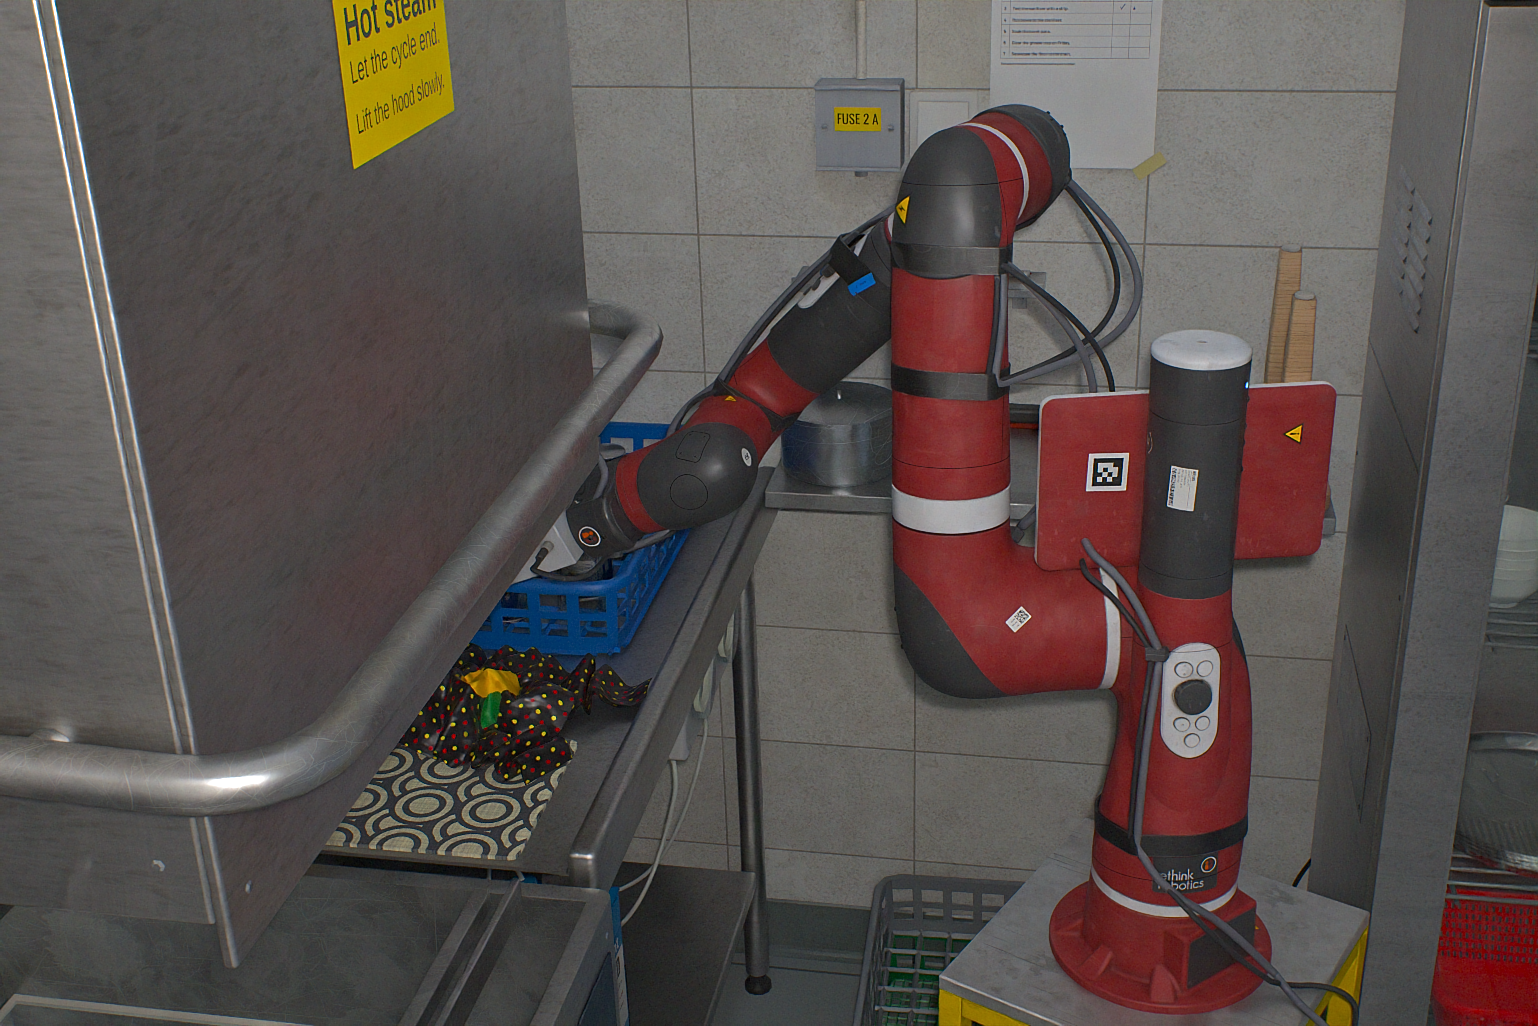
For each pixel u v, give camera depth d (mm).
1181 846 1594
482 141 1171
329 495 964
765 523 2426
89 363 759
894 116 2270
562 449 1165
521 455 1281
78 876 879
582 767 1837
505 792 1790
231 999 1767
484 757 1804
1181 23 2212
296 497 925
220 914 872
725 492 1721
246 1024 1775
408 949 1698
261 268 874
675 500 1728
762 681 2709
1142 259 2341
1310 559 2468
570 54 2369
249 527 875
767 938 2786
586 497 1764
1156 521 1511
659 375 2534
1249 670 2554
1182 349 1451
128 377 761
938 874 2794
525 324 1275
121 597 806
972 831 2750
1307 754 2591
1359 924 1733
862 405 2237
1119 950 1655
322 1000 1745
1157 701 1565
